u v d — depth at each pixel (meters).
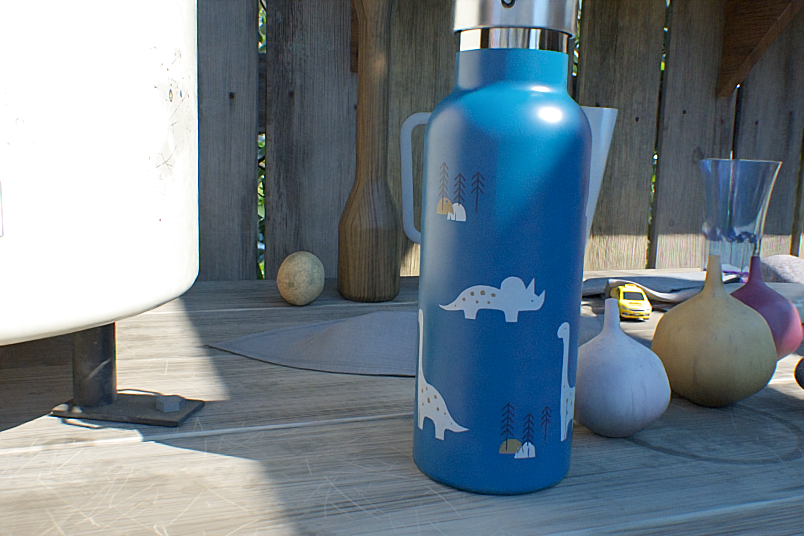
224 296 0.757
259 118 0.883
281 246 0.896
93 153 0.357
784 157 1.124
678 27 1.028
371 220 0.734
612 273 0.980
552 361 0.340
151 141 0.393
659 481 0.367
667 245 1.076
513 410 0.337
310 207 0.900
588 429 0.432
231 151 0.860
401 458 0.384
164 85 0.401
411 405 0.460
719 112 1.071
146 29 0.382
